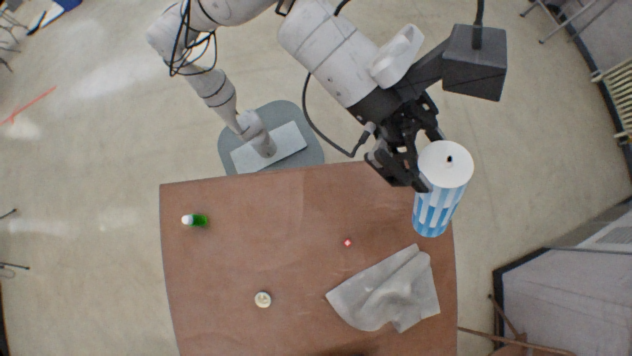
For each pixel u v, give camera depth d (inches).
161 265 47.97
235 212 22.51
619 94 48.01
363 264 21.48
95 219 49.99
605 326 15.94
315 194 22.82
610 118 56.54
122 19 66.60
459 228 49.37
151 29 11.89
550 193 50.51
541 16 67.03
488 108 55.57
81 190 51.74
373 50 7.59
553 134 54.31
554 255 39.19
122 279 46.84
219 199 22.77
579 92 58.44
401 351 19.51
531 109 55.92
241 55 58.91
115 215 50.30
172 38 12.89
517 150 53.12
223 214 22.48
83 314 43.84
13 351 37.47
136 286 46.63
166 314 45.45
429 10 63.12
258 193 22.87
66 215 50.09
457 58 4.80
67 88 60.45
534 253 45.90
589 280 22.84
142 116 55.93
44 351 39.31
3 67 70.15
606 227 37.47
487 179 51.57
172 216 22.42
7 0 77.00
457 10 63.81
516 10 66.39
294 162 40.54
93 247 48.33
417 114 9.57
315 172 23.23
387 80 6.32
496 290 44.70
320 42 7.21
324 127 54.23
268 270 21.42
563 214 49.11
